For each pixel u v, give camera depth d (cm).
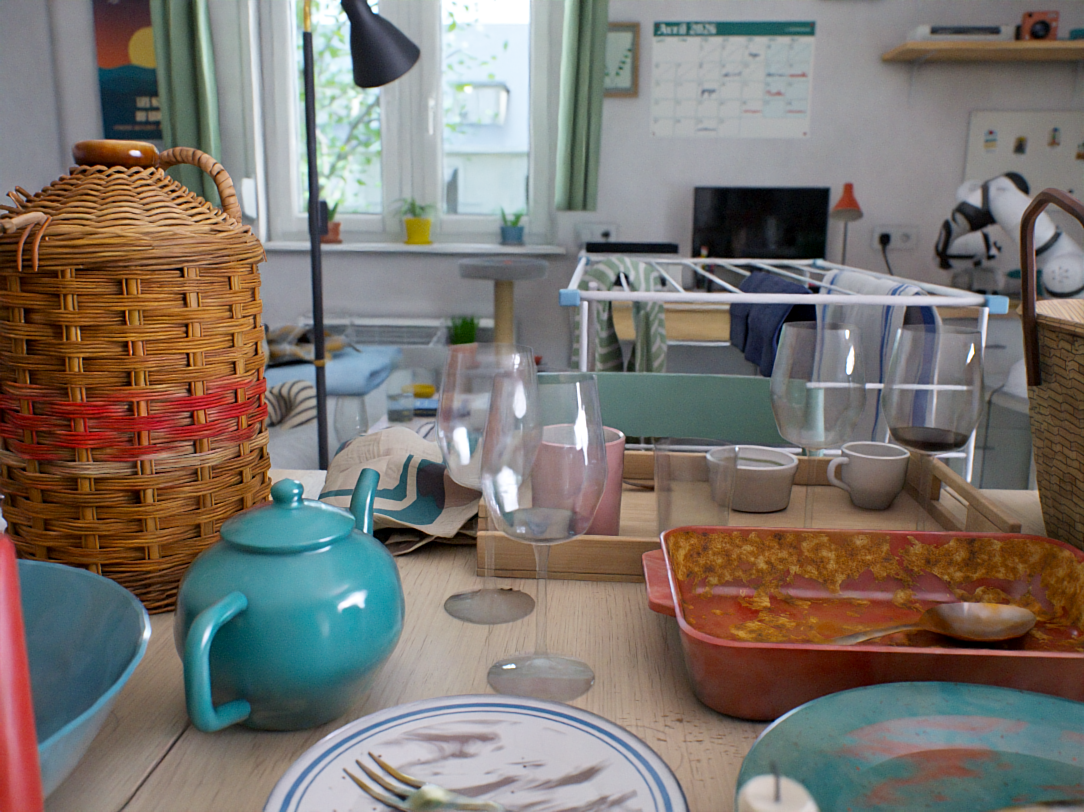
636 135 353.4
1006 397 262.4
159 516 65.2
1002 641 61.8
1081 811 39.3
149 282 63.0
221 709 46.4
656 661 60.0
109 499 64.0
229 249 66.3
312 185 178.8
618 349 178.3
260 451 73.9
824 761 43.7
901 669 50.5
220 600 46.4
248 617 47.8
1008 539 68.5
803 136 349.0
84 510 63.9
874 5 338.7
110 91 362.8
